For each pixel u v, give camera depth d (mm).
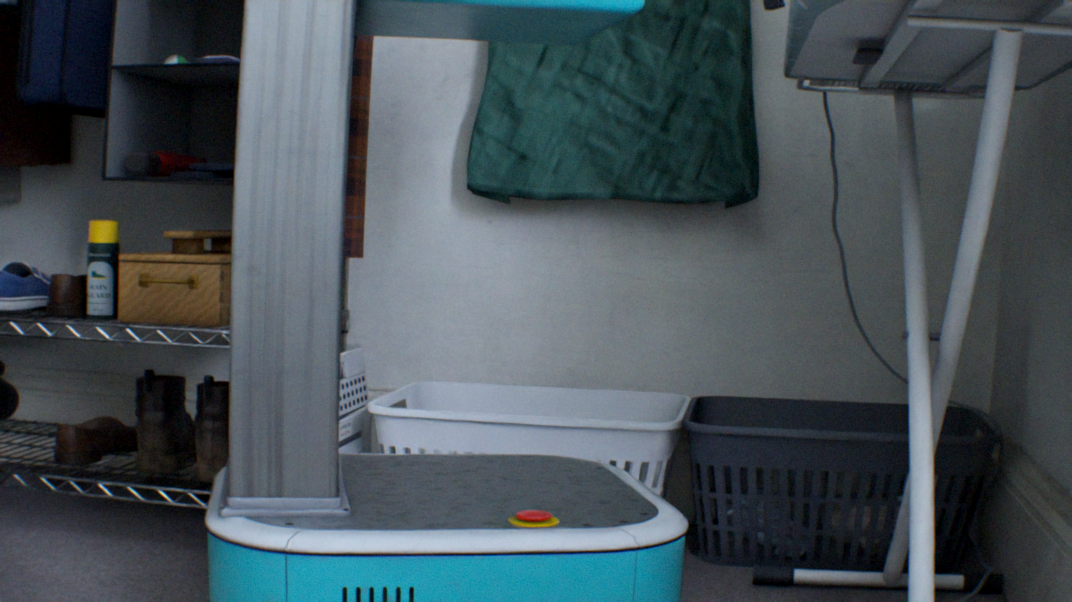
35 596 1566
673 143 2090
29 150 2169
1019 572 1640
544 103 2093
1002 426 1984
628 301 2198
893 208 2111
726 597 1714
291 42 1185
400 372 2274
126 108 1915
